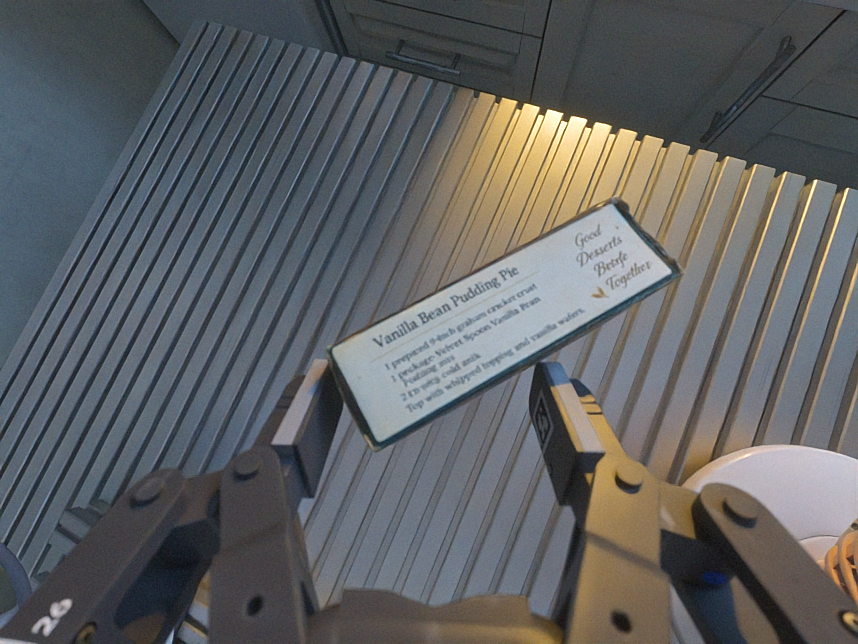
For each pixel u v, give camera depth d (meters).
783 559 0.059
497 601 0.056
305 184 0.465
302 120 0.483
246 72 0.511
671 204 0.403
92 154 0.928
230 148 0.494
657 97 0.601
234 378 0.435
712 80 0.546
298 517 0.086
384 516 0.382
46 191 0.873
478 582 0.358
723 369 0.357
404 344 0.098
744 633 0.065
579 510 0.082
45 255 0.921
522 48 0.620
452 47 0.683
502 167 0.428
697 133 0.630
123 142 0.981
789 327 0.355
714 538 0.065
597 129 0.418
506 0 0.561
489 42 0.637
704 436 0.350
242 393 0.443
